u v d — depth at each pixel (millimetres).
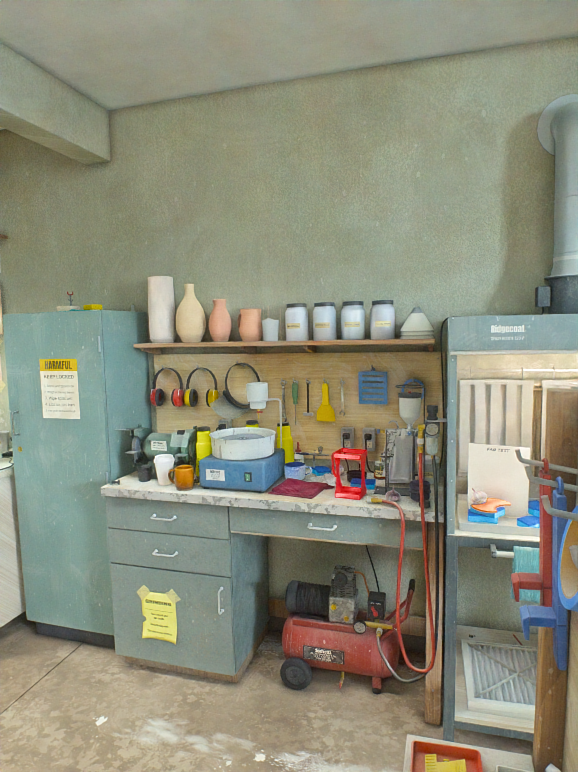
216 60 2222
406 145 2298
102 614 2532
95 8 1832
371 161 2347
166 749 1946
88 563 2524
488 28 2012
